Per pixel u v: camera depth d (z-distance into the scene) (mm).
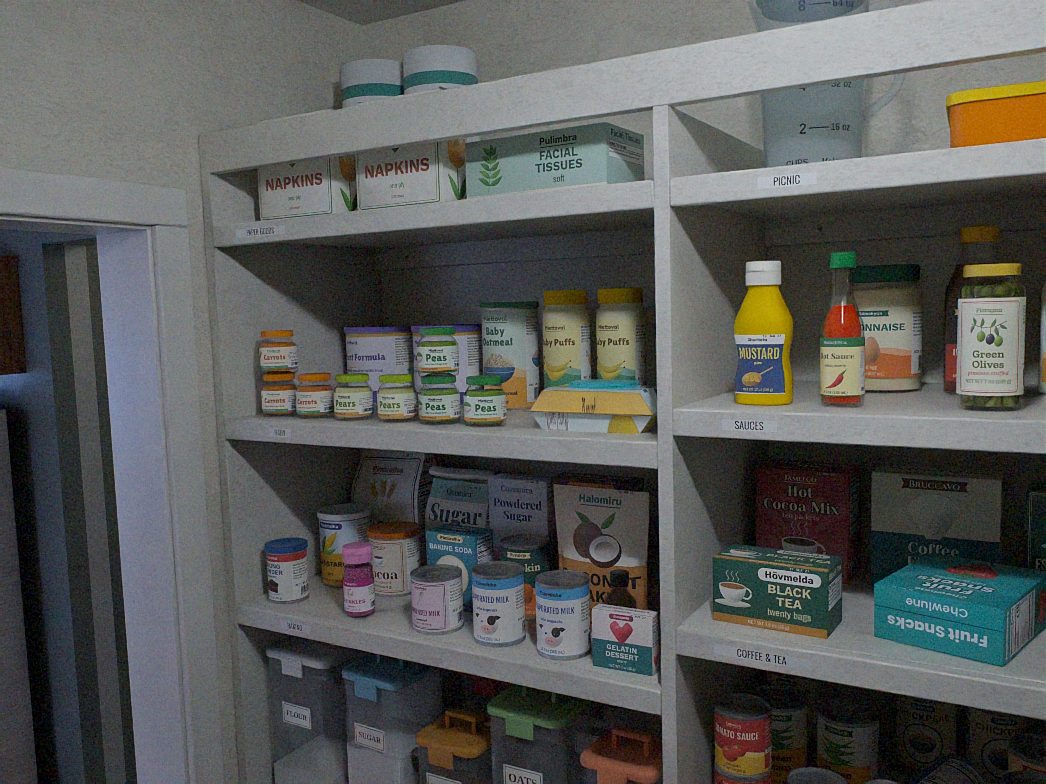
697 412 1017
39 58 1170
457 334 1473
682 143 1041
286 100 1542
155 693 1412
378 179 1294
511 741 1472
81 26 1219
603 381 1172
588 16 1467
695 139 1077
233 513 1438
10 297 2328
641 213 1205
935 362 1254
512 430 1185
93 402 2417
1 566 2328
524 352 1416
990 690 891
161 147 1331
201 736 1403
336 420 1355
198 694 1396
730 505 1227
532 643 1240
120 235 1345
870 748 1129
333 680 1647
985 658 930
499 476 1486
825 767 1150
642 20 1421
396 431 1242
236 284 1432
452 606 1288
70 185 1196
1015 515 1222
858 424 930
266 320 1488
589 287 1514
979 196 1118
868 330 1127
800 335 1344
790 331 1029
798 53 925
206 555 1403
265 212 1412
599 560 1254
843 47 902
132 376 1364
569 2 1481
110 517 2513
